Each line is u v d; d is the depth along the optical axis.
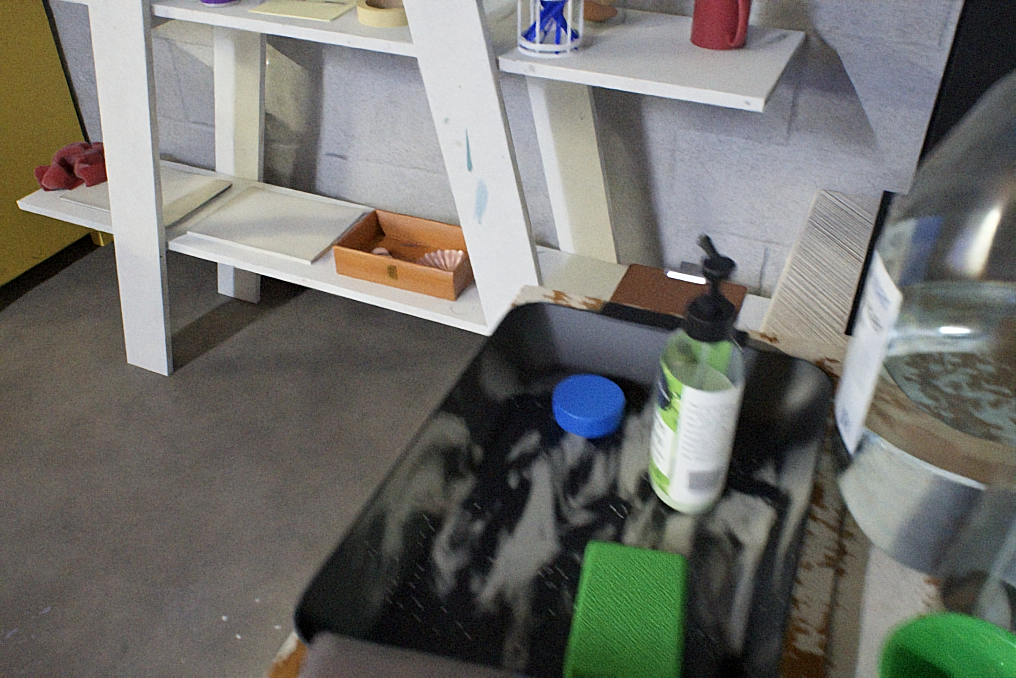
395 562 0.581
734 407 0.572
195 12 1.476
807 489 0.583
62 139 2.303
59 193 1.998
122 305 1.975
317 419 1.932
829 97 1.529
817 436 0.625
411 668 0.431
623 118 1.705
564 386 0.707
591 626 0.511
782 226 1.691
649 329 0.724
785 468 0.641
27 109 2.191
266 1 1.514
